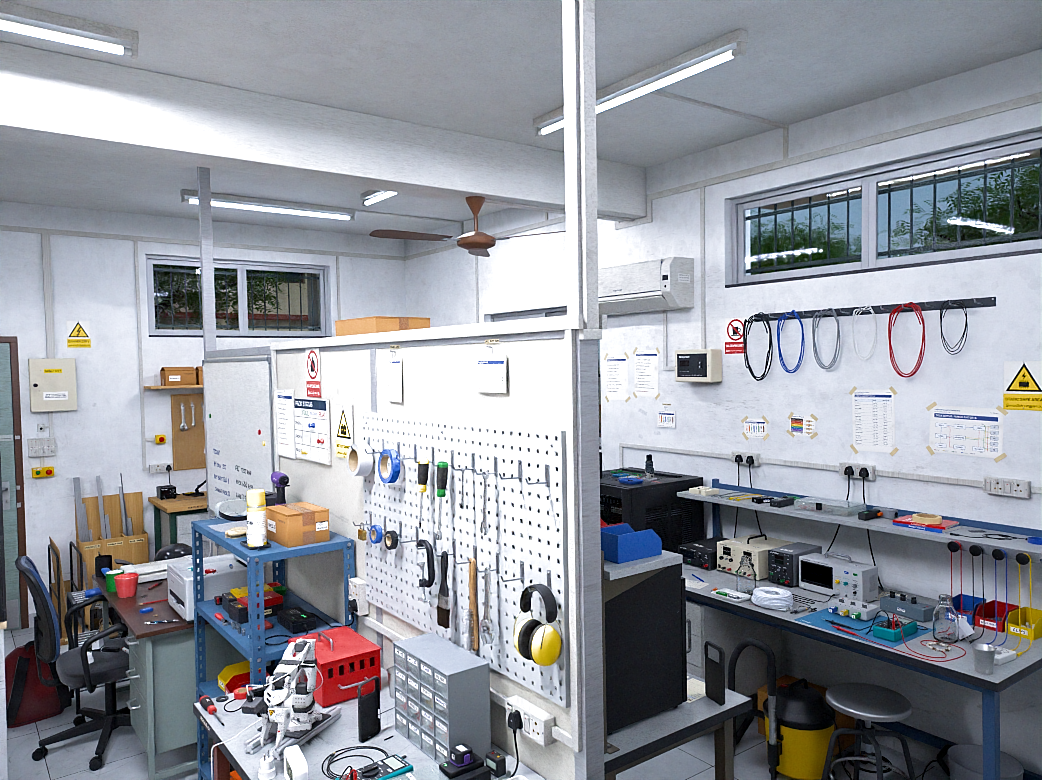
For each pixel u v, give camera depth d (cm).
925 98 346.9
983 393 331.9
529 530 200.8
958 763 316.1
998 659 274.9
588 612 188.0
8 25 257.2
